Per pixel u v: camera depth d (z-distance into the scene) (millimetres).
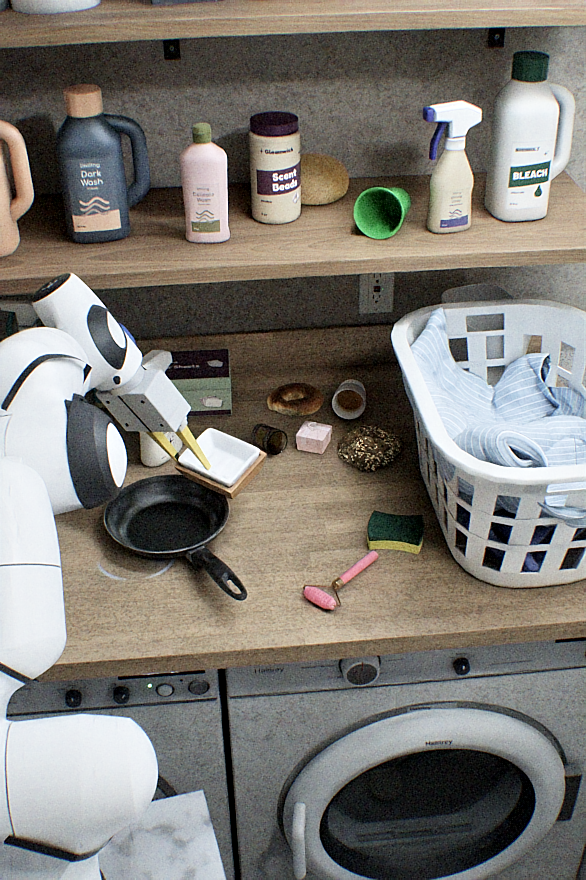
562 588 1573
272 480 1814
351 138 1871
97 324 1412
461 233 1692
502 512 1603
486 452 1413
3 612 920
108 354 1411
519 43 1796
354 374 2103
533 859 2012
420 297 2072
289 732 1717
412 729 1686
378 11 1462
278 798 1818
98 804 895
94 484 1044
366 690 1674
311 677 1636
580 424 1658
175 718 1671
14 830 891
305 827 1792
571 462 1640
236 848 2336
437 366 1727
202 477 1680
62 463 1036
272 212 1717
